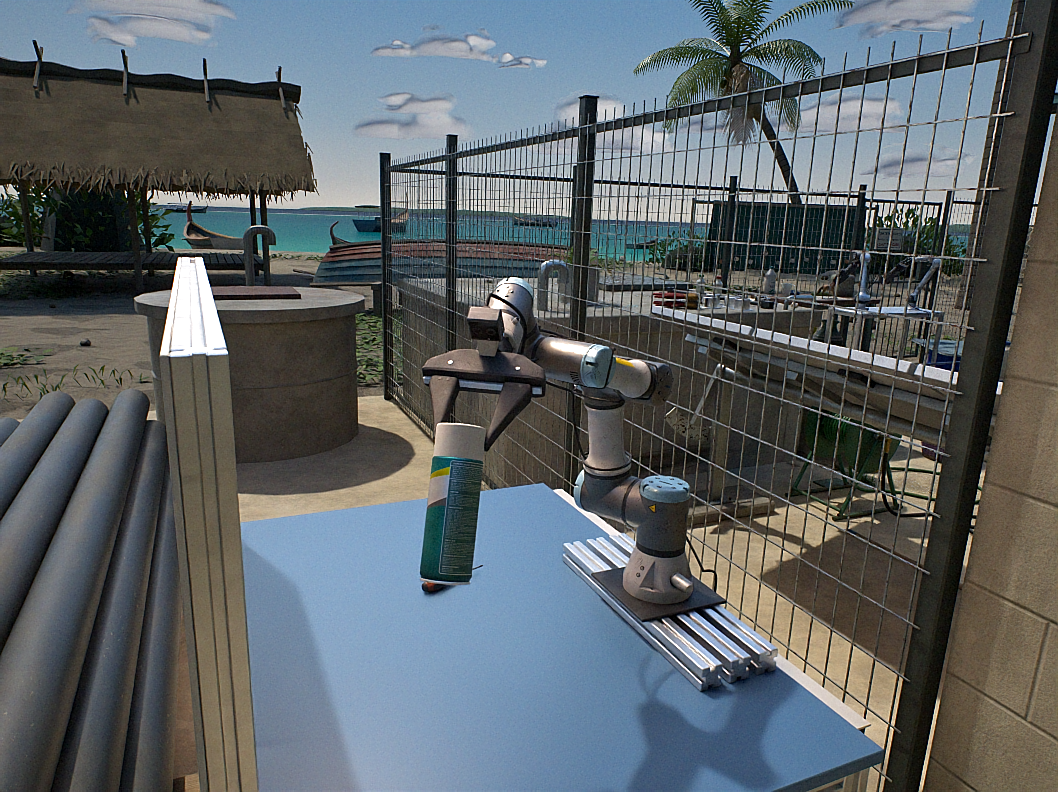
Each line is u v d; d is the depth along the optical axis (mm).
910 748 1498
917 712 1477
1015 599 1311
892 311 6336
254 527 1668
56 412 3288
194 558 569
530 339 1104
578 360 1052
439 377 971
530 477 3887
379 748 995
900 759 1522
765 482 4230
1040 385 1246
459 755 987
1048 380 1233
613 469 1333
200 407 553
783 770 980
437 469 861
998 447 1320
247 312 4000
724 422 3652
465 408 4329
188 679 2298
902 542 3483
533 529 1708
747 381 3429
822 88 1586
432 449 4618
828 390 2873
